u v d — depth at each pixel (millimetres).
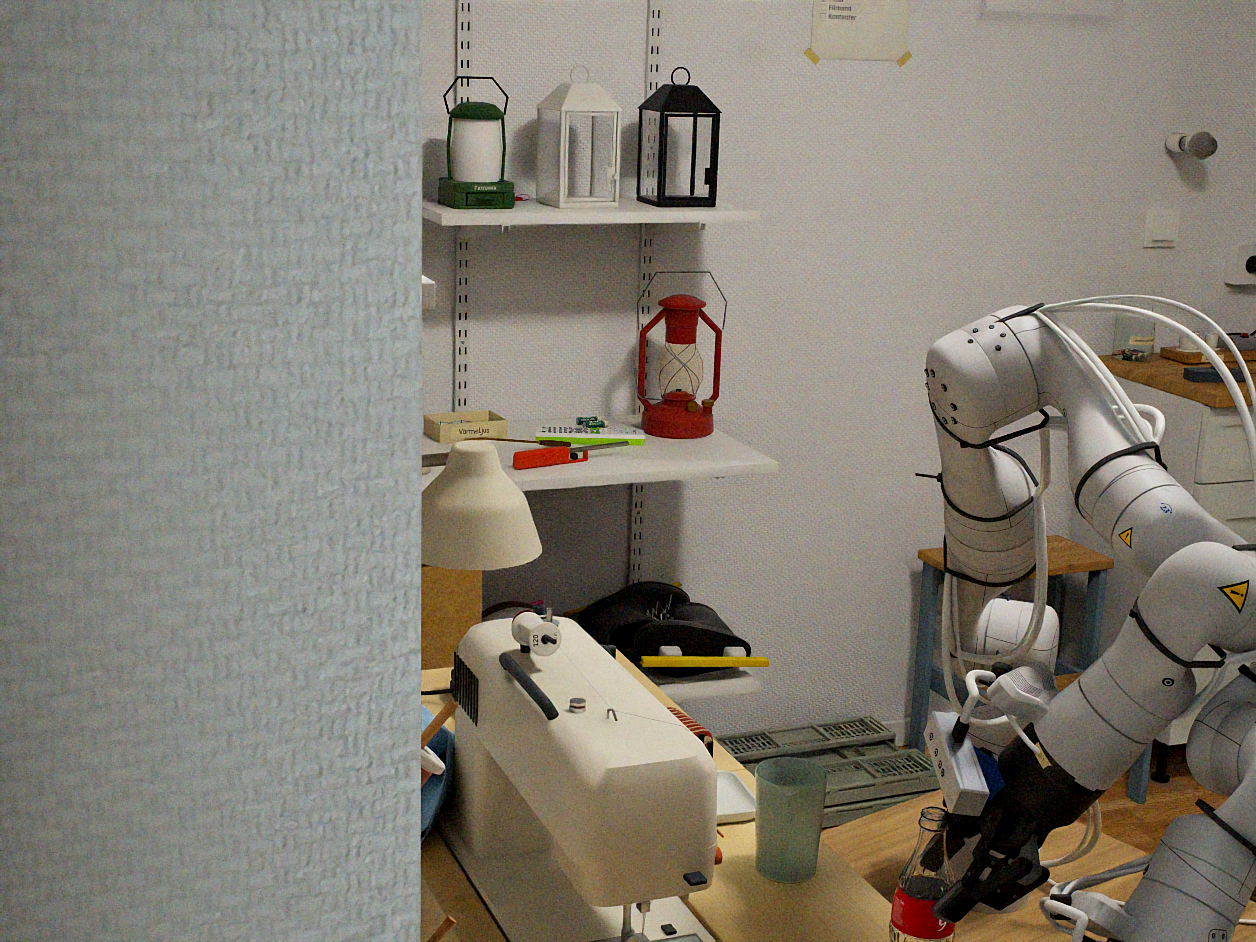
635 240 3257
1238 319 3842
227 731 443
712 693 3098
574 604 3400
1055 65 3504
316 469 435
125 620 426
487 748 1591
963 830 1392
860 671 3697
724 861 1652
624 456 3010
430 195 3088
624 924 1458
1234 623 1210
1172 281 3749
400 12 415
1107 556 3686
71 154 395
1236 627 1214
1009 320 1453
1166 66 3605
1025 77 3485
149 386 414
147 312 410
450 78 3049
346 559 444
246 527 432
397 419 440
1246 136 3726
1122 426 1365
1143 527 1282
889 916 1561
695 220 3015
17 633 417
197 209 408
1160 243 3701
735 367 3403
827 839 1979
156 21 395
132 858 442
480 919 1531
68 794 432
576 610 3374
